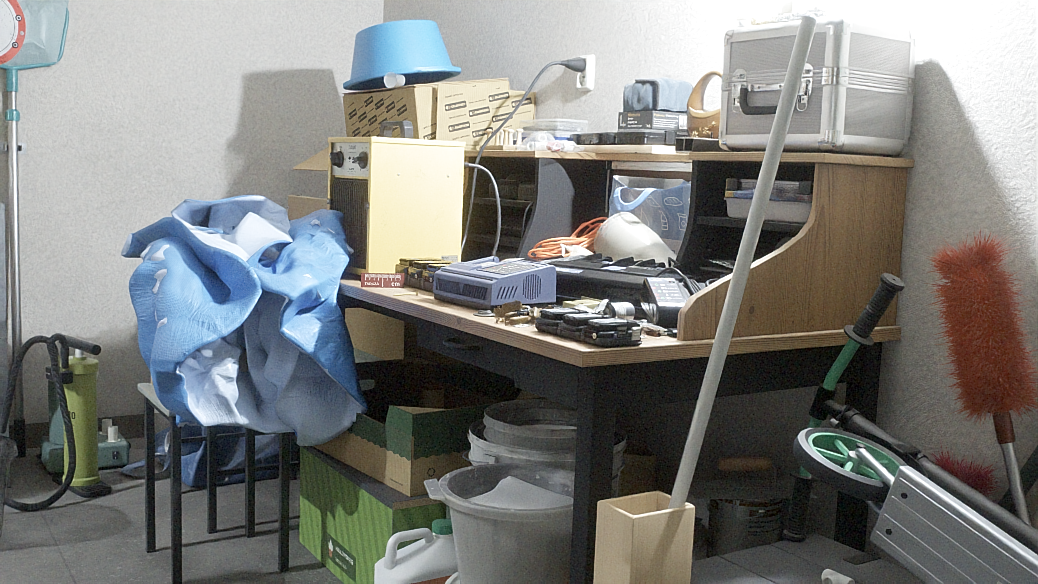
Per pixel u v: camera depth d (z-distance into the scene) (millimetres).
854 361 2066
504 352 1996
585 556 1739
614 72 2876
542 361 1833
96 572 2549
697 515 2637
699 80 2468
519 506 1877
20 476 3283
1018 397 1738
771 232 2351
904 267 2089
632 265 2217
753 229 1629
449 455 2362
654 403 1794
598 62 2936
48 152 3525
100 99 3595
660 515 1645
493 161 3083
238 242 2459
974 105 1943
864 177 1988
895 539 1512
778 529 2215
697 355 1787
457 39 3620
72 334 3637
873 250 2027
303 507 2789
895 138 2008
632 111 2588
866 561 1831
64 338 3075
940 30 1999
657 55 2719
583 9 2989
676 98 2562
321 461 2660
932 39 2015
